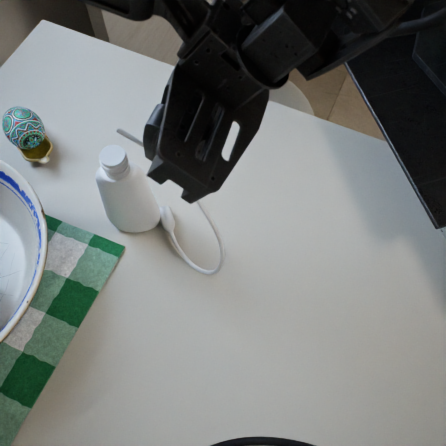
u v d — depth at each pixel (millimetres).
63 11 1123
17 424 407
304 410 422
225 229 500
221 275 477
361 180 530
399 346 449
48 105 567
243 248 490
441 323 460
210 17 238
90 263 475
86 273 470
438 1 582
